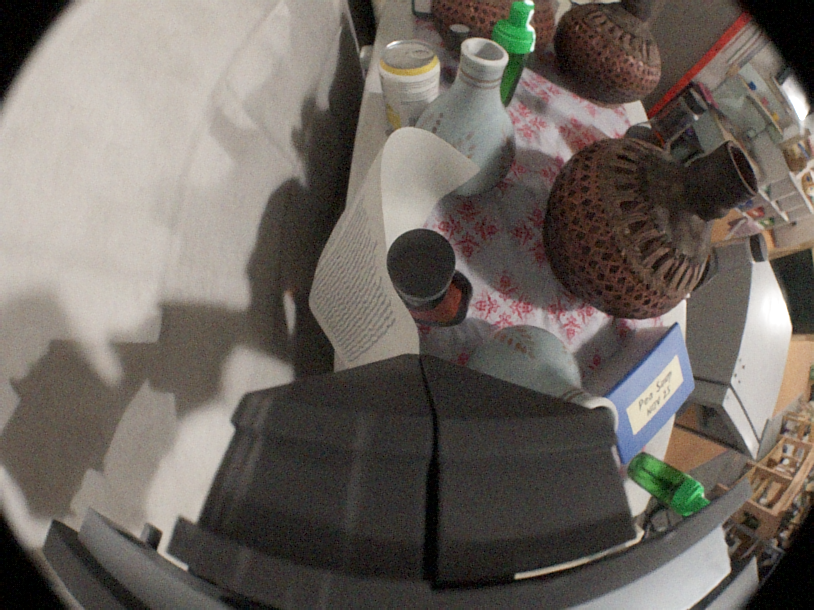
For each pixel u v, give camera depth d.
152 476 0.127
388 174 0.243
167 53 0.093
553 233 0.237
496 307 0.306
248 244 0.284
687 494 0.152
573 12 0.191
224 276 0.246
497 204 0.311
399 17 0.340
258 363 0.319
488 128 0.193
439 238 0.120
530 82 0.318
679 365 0.215
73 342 0.079
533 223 0.308
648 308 0.182
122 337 0.122
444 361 0.096
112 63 0.052
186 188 0.173
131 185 0.114
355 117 0.652
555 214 0.229
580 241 0.198
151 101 0.104
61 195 0.058
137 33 0.055
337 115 0.514
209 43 0.128
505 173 0.247
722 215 0.098
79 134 0.056
